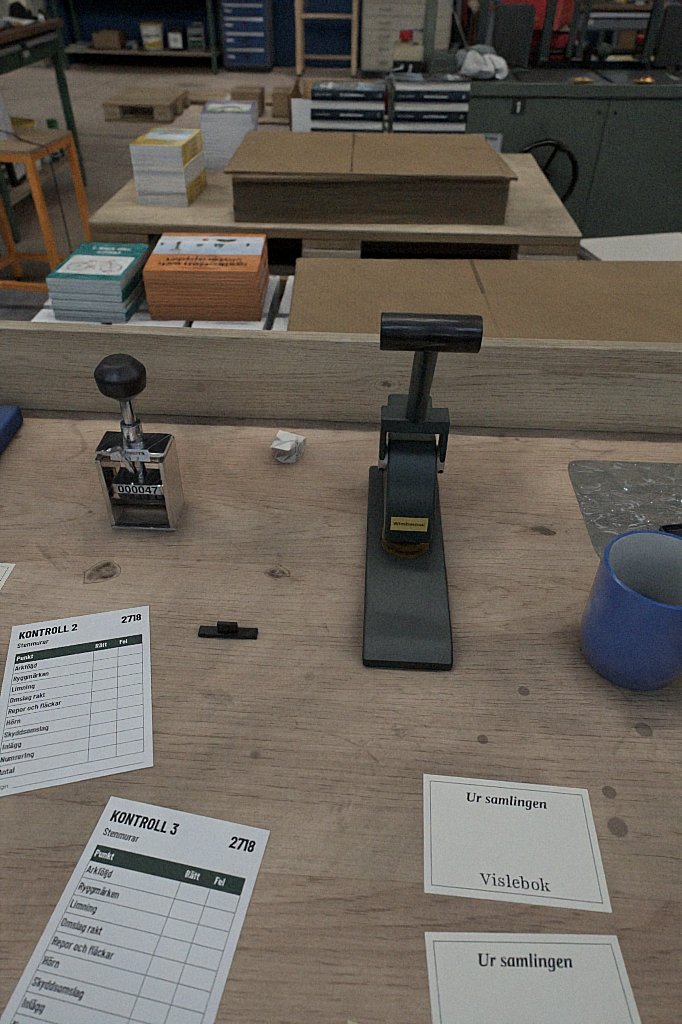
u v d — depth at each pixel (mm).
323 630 563
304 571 615
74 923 396
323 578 609
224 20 8279
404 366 757
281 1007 367
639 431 791
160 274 1403
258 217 1748
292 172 1678
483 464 743
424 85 2040
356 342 743
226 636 555
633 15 5688
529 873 419
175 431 787
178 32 8404
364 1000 369
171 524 649
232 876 416
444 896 409
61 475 721
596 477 726
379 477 697
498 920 400
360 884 414
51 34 4117
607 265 1541
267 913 401
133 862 422
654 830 441
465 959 384
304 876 417
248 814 445
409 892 410
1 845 430
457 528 662
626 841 435
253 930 394
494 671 534
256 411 803
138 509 680
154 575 610
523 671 534
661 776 469
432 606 563
